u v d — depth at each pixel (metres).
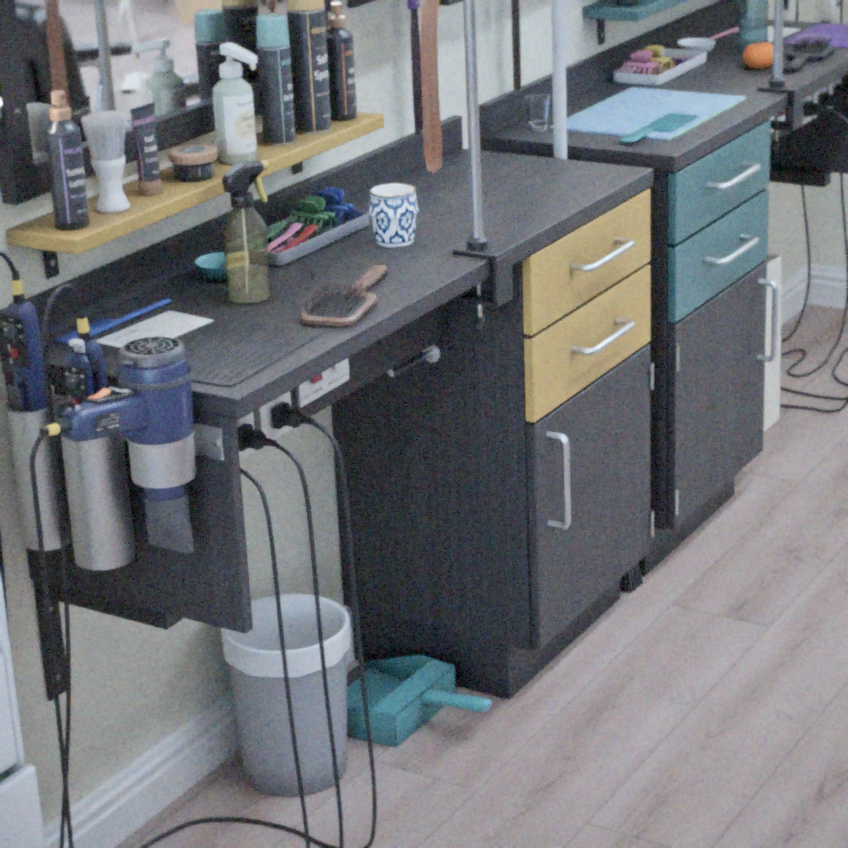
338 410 3.505
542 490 3.368
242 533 2.670
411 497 3.486
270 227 3.221
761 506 4.235
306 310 2.836
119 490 2.661
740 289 3.971
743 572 3.952
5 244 2.753
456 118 3.685
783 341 5.150
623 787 3.255
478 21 3.736
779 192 5.156
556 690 3.554
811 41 4.319
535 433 3.312
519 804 3.222
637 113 3.897
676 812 3.182
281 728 3.216
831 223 5.330
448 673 3.509
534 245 3.201
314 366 2.717
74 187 2.705
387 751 3.388
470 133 3.043
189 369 2.561
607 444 3.558
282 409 2.878
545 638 3.468
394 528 3.529
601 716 3.465
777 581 3.910
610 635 3.735
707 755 3.334
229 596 2.707
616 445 3.591
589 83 4.114
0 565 2.701
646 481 3.729
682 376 3.794
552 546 3.434
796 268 5.347
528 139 3.762
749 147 3.895
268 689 3.190
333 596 3.622
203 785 3.314
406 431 3.443
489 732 3.431
